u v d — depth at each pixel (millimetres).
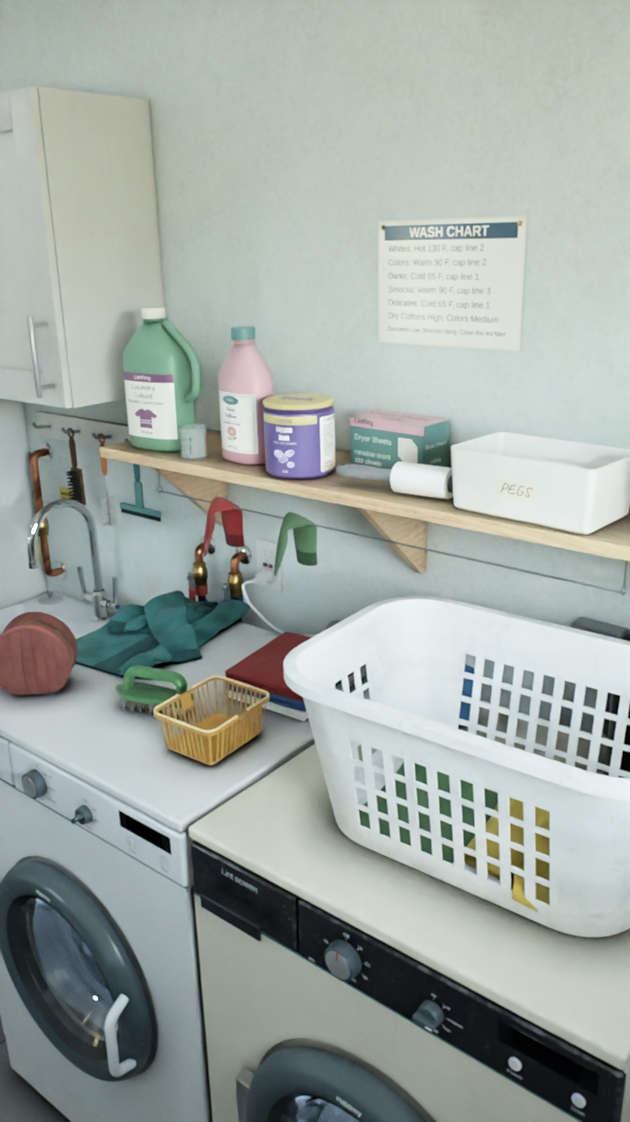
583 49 1394
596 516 1327
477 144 1540
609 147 1409
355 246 1747
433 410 1738
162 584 2410
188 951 1510
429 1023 1143
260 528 2120
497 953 1147
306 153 1760
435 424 1661
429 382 1726
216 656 1978
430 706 1561
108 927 1632
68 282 1906
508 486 1388
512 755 1076
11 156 1860
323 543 2009
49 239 1854
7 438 2563
